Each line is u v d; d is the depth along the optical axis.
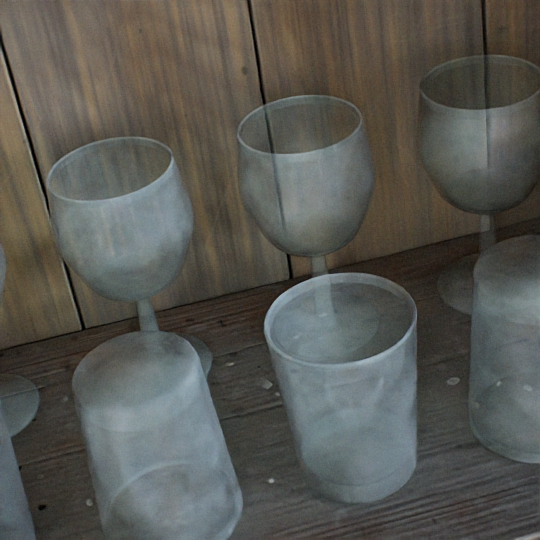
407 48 0.651
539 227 0.723
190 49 0.622
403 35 0.646
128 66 0.619
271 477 0.576
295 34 0.631
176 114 0.640
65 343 0.692
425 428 0.589
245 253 0.699
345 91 0.656
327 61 0.644
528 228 0.724
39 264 0.672
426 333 0.652
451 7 0.643
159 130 0.643
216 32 0.620
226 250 0.695
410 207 0.708
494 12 0.651
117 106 0.630
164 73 0.626
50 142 0.633
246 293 0.708
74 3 0.595
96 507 0.575
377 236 0.714
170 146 0.650
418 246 0.726
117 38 0.610
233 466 0.586
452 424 0.589
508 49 0.665
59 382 0.662
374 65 0.652
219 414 0.620
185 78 0.630
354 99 0.660
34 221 0.656
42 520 0.573
